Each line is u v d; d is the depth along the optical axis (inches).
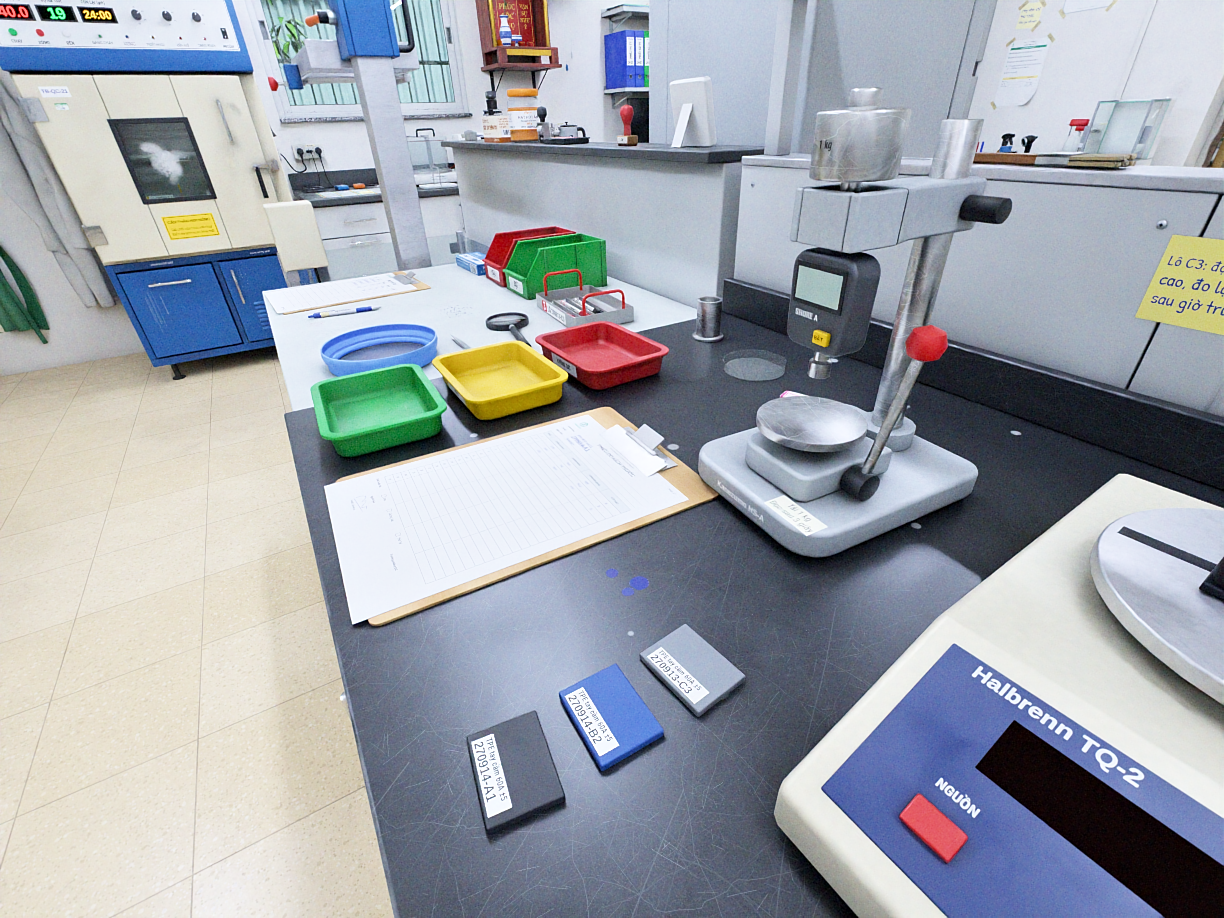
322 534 19.73
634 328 40.44
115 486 82.23
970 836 9.10
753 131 43.78
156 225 101.37
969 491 19.78
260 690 51.42
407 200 58.43
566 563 18.04
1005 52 120.91
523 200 65.94
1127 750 9.30
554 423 26.16
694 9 45.21
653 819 11.38
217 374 119.16
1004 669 10.69
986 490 20.74
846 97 40.88
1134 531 12.61
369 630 15.89
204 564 66.71
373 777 12.30
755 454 19.57
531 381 30.38
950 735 10.16
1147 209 20.42
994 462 22.34
